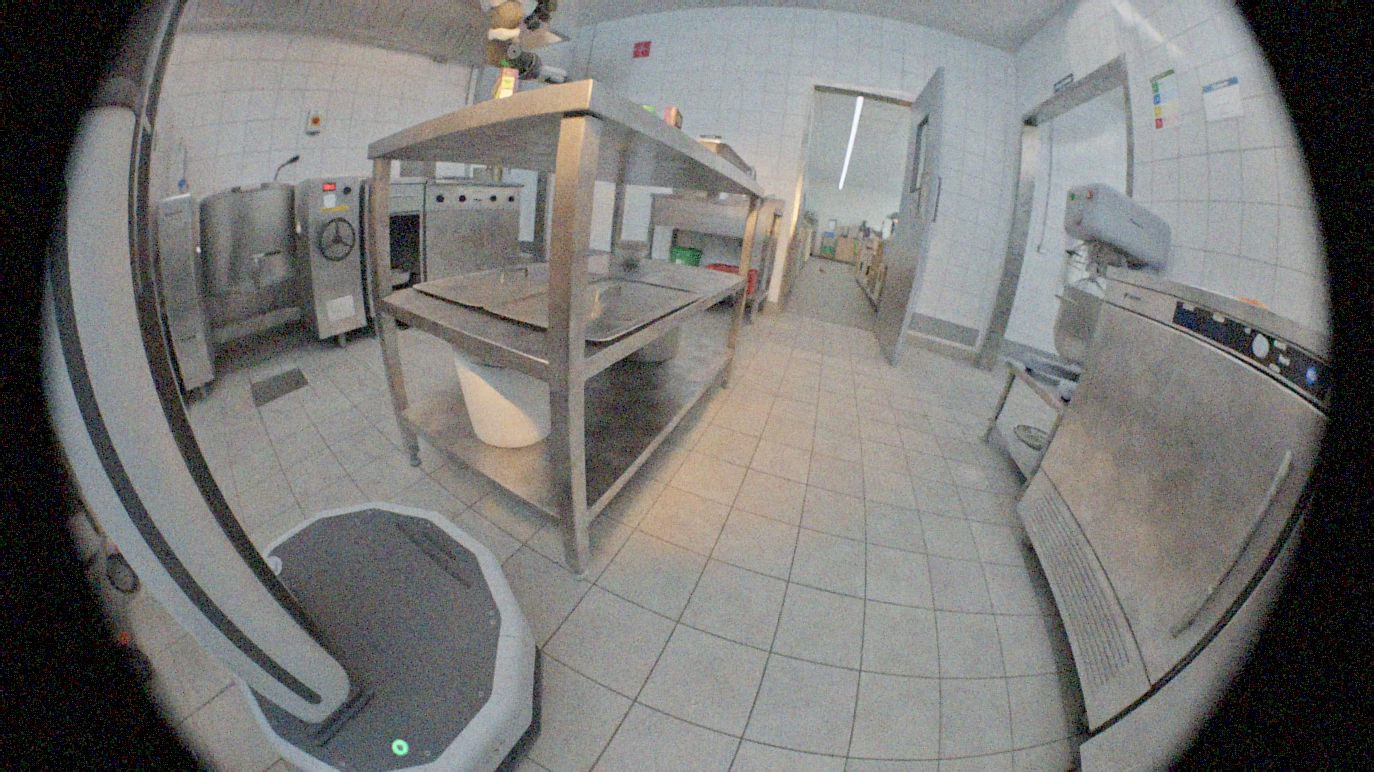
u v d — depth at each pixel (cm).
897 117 410.9
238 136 75.0
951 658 46.5
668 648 55.0
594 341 60.9
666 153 65.5
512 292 83.8
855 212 1173.1
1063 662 32.0
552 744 32.2
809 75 251.8
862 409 162.6
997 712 29.3
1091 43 69.7
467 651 29.7
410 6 128.7
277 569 24.7
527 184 386.0
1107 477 43.2
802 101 261.9
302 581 26.1
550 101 37.9
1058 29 95.5
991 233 231.7
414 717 18.3
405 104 181.8
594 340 61.3
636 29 288.2
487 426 74.4
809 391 176.1
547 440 83.3
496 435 75.5
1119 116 129.1
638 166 89.8
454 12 158.9
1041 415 170.5
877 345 271.5
